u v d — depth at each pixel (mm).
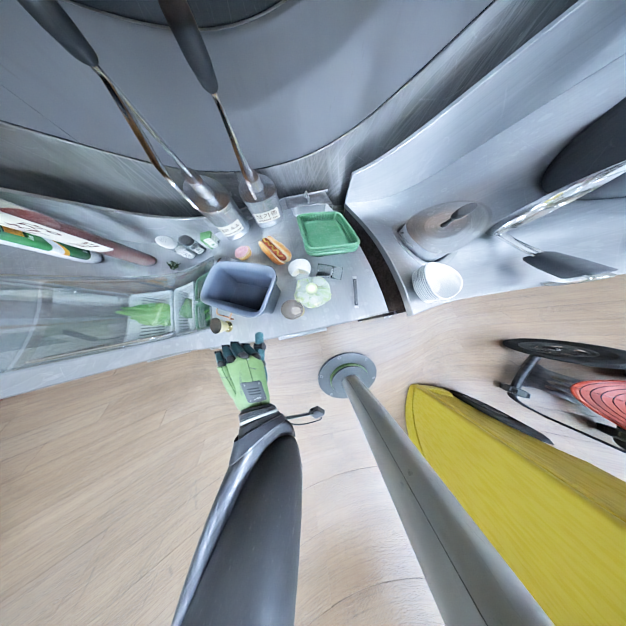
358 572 968
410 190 484
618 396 984
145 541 1046
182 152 346
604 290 1200
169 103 315
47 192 436
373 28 317
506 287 395
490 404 1058
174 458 1090
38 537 1096
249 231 470
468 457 765
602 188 416
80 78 316
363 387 741
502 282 398
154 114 323
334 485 1000
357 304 400
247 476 108
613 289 1200
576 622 697
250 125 325
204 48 226
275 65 303
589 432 1048
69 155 377
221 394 1150
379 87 347
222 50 294
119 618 1020
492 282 399
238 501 105
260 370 180
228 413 1113
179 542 1030
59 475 1136
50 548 1084
